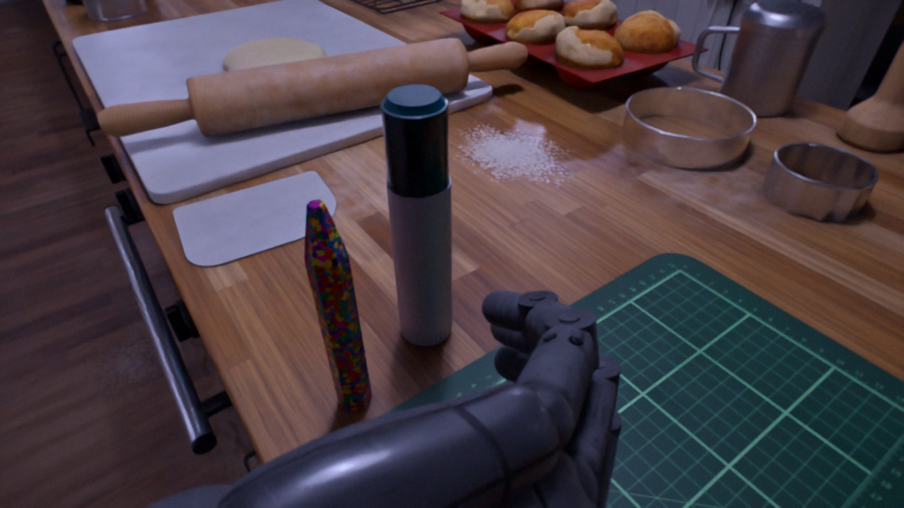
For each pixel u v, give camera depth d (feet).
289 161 1.562
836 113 1.788
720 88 1.859
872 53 6.018
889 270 1.178
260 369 0.993
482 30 2.173
